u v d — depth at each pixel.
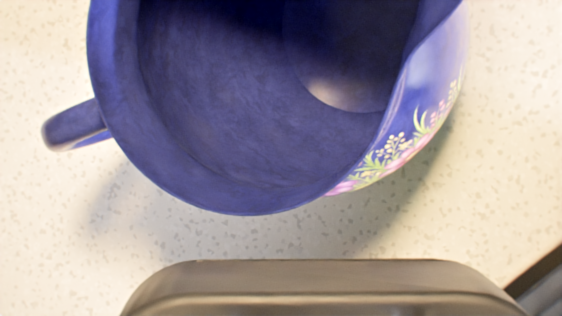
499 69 0.484
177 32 0.466
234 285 0.142
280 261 0.161
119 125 0.408
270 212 0.389
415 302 0.138
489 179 0.490
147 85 0.434
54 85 0.544
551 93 0.479
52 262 0.555
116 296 0.547
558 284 1.105
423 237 0.501
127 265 0.543
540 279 1.250
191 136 0.452
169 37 0.461
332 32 0.499
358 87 0.498
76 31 0.538
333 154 0.483
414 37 0.372
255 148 0.475
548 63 0.478
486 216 0.492
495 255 0.493
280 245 0.520
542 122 0.481
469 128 0.490
